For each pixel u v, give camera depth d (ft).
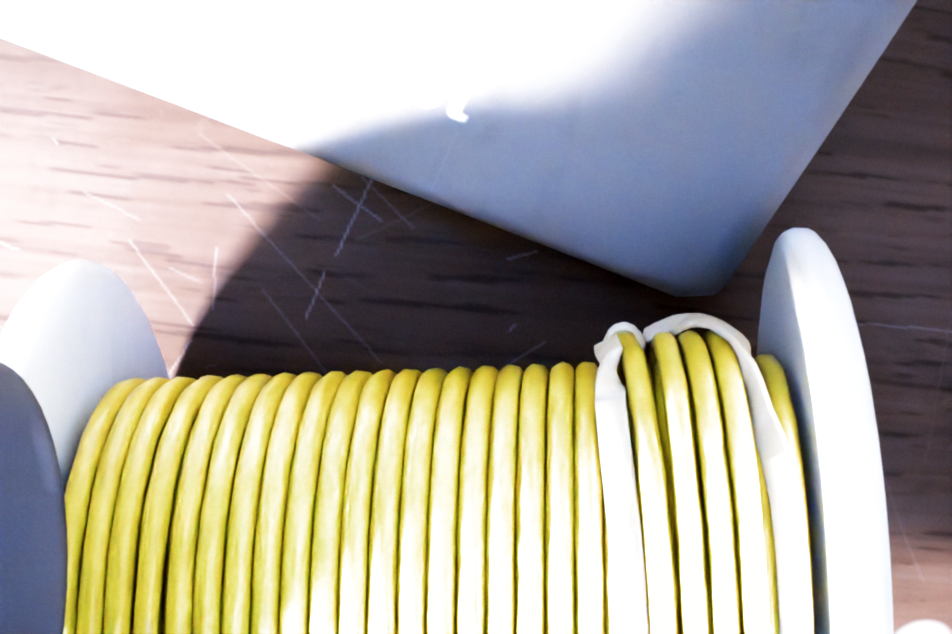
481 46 0.591
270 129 0.625
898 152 0.694
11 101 0.687
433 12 0.584
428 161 0.624
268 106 0.617
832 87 0.584
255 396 0.587
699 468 0.523
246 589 0.519
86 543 0.531
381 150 0.624
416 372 0.606
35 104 0.688
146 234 0.710
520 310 0.722
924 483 0.755
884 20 0.566
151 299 0.721
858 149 0.694
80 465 0.552
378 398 0.572
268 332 0.727
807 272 0.532
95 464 0.555
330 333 0.727
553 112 0.604
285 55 0.603
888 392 0.737
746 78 0.585
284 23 0.594
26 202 0.704
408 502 0.527
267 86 0.612
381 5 0.585
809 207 0.704
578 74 0.593
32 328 0.546
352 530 0.523
